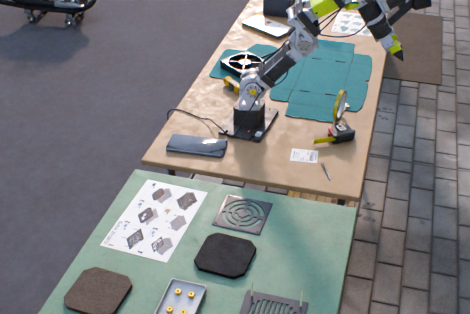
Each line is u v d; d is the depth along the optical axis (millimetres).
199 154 1693
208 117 1849
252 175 1623
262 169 1643
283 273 1344
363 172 1632
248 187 2744
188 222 1476
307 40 1614
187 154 1698
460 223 2548
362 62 2123
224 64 2071
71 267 1359
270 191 2724
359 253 2414
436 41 3916
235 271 1336
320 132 1783
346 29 2344
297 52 1650
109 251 1399
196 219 1485
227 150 1713
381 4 1562
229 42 2256
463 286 2272
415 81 3501
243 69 2032
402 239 2474
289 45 1643
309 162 1667
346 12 2474
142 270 1352
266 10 2438
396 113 3244
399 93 3410
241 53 2124
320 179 1608
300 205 1525
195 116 1850
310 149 1716
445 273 2324
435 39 3940
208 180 2783
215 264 1353
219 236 1424
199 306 1266
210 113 1867
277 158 1682
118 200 1542
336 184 1591
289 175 1622
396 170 2842
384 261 2378
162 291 1303
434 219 2570
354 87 1985
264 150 1712
